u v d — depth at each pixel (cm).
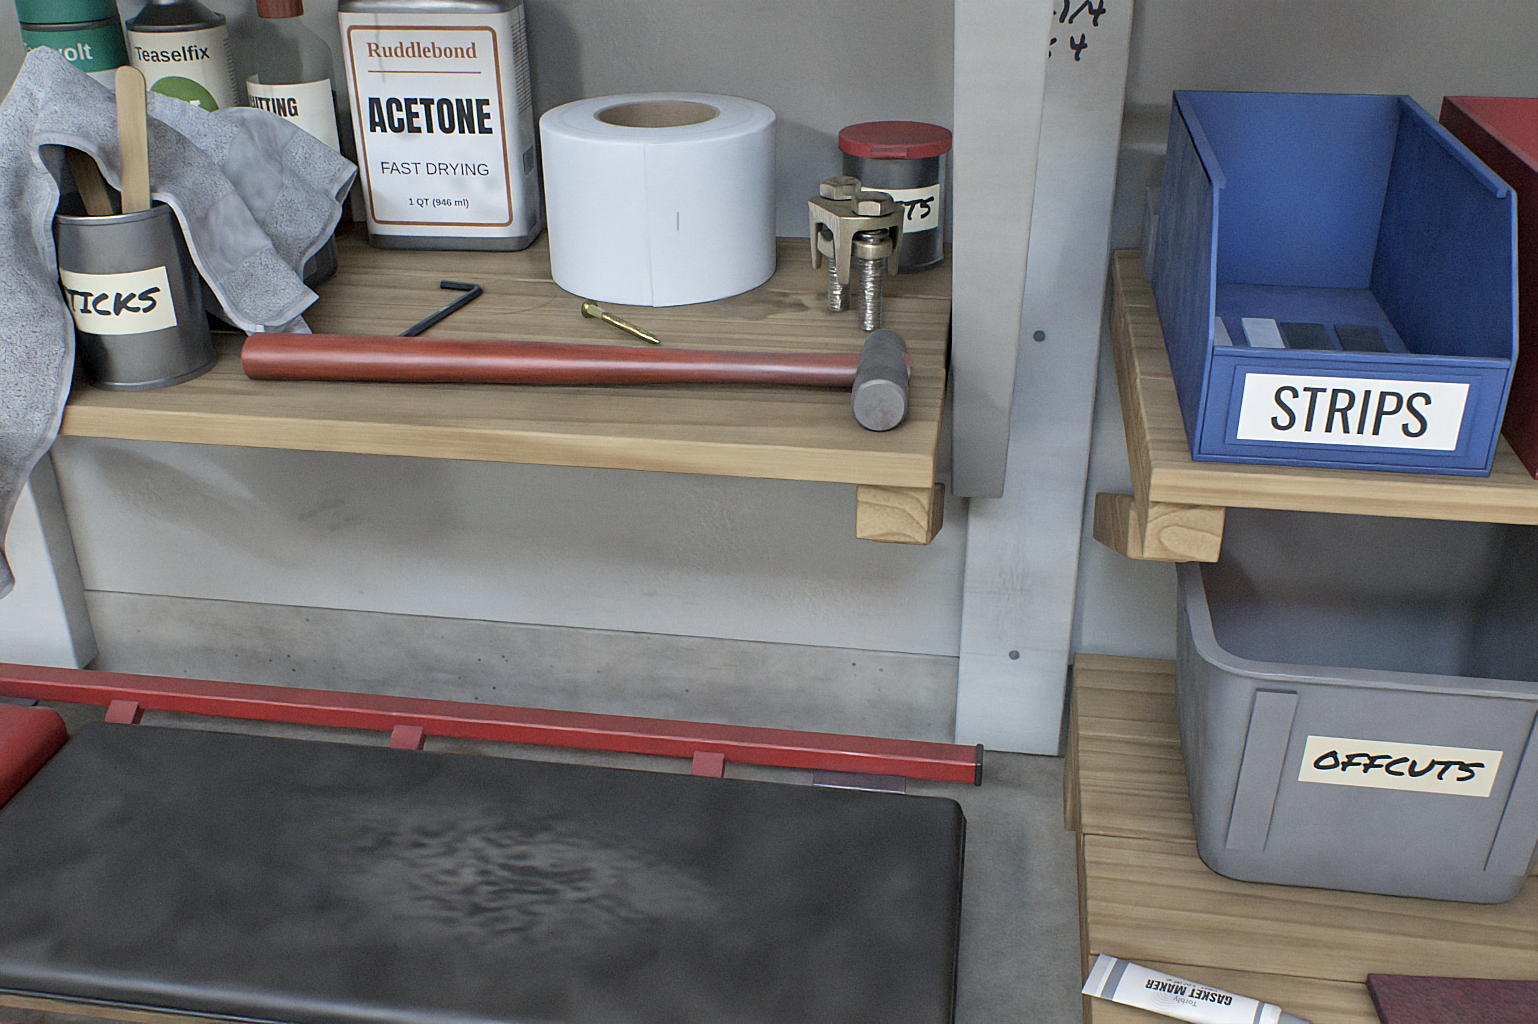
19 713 115.8
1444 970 88.0
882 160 96.2
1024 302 107.4
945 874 101.1
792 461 74.9
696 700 132.3
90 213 82.6
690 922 97.1
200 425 79.5
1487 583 105.3
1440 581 107.5
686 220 91.7
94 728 117.3
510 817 107.0
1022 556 116.9
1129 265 100.7
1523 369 72.7
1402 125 89.0
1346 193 92.0
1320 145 90.9
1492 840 89.6
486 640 133.0
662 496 123.9
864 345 82.6
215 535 133.0
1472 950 89.5
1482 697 84.2
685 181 90.6
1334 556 108.0
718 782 110.4
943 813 106.9
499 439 77.0
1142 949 89.8
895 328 90.1
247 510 131.2
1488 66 98.9
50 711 116.7
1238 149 91.8
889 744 114.5
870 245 86.5
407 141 101.4
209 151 89.3
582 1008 90.5
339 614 134.2
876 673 128.0
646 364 80.0
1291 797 90.2
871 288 88.3
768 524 123.5
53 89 77.3
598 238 92.9
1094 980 87.1
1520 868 90.3
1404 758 87.3
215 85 103.4
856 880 100.6
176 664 140.0
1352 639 110.2
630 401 80.1
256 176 89.8
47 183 78.5
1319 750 87.9
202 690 122.1
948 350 94.3
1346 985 87.0
